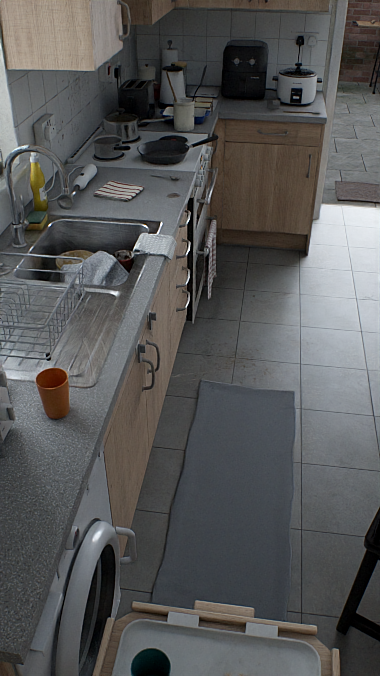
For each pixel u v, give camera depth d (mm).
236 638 1093
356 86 7613
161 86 3382
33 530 1120
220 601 1948
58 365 1529
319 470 2414
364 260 3836
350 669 1769
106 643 1078
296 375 2901
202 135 3045
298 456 2476
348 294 3501
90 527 1502
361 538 2151
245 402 2735
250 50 3413
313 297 3473
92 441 1308
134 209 2293
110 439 1604
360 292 3520
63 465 1252
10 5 1911
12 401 1412
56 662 1236
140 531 2177
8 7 1916
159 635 1100
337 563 2068
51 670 1262
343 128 6123
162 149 2829
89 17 1901
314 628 1101
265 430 2591
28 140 2280
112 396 1428
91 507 1462
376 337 3155
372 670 1765
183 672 1045
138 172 2610
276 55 3718
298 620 1899
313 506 2269
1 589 1020
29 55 2000
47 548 1088
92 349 1583
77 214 2257
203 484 2349
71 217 2230
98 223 2205
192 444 2517
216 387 2816
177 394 2788
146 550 2112
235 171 3619
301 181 3594
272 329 3212
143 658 1006
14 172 2155
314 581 2012
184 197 2388
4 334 1558
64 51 1976
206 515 2229
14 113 2131
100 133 3072
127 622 1125
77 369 1516
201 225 3083
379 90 7464
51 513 1152
